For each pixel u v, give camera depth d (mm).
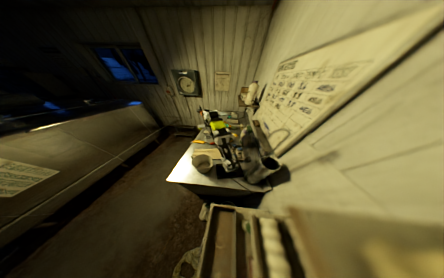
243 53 1057
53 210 714
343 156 190
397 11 149
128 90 1588
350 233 66
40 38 1144
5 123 619
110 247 752
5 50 1293
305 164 277
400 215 123
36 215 642
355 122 179
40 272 647
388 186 134
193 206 1013
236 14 848
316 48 281
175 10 868
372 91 163
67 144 723
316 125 249
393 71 145
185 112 1844
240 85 1333
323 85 241
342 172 188
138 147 1318
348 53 196
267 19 778
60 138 689
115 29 1011
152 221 896
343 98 193
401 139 129
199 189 719
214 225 377
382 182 140
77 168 790
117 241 780
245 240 346
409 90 129
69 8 927
